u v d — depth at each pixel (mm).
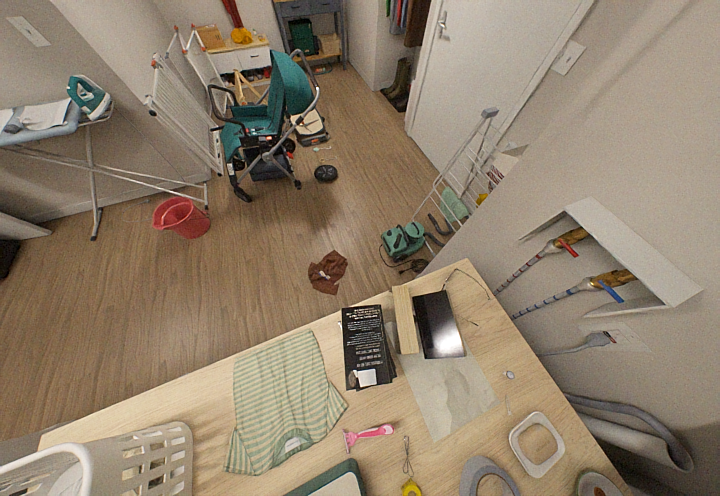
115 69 1311
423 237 1689
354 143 2426
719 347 359
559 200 513
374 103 2837
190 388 543
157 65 1785
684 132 322
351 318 496
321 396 535
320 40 2942
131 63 1496
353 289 1593
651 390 467
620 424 554
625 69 354
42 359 1346
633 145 374
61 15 1069
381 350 472
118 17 1535
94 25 1264
